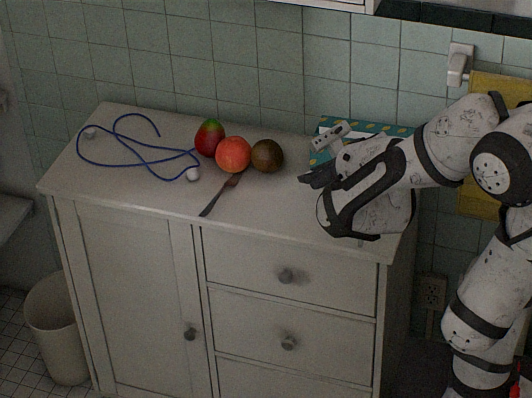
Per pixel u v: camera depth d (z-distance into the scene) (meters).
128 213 2.220
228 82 2.355
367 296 2.135
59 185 2.243
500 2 1.994
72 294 2.484
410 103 2.221
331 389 2.381
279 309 2.256
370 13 1.915
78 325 2.561
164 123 2.405
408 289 2.471
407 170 1.651
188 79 2.389
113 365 2.635
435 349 2.083
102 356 2.615
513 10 1.995
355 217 1.774
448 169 1.616
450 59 2.099
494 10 2.010
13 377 2.901
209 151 2.256
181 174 2.224
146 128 2.393
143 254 2.302
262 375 2.434
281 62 2.267
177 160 2.294
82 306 2.502
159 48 2.358
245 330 2.345
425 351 2.080
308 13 2.159
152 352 2.537
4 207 2.843
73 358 2.784
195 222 2.146
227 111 2.413
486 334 1.636
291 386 2.424
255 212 2.146
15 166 2.809
